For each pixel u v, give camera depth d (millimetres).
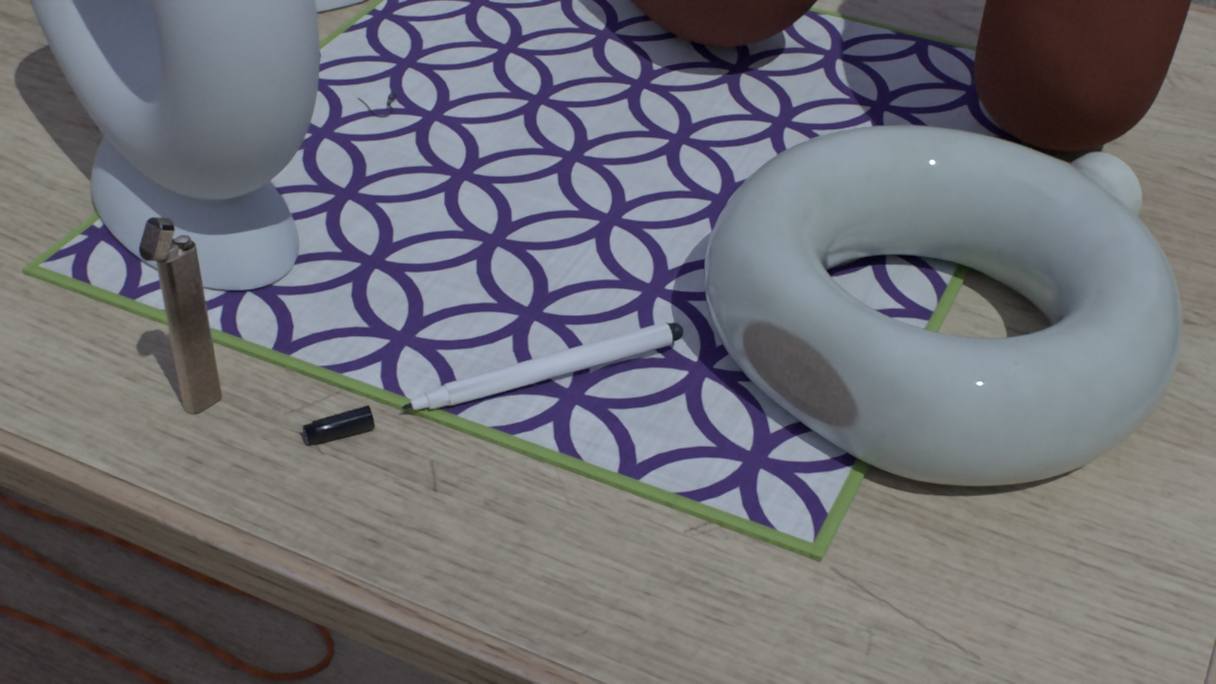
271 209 663
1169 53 667
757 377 598
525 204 712
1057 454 555
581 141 754
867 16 868
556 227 699
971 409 542
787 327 572
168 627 1118
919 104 791
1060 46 660
